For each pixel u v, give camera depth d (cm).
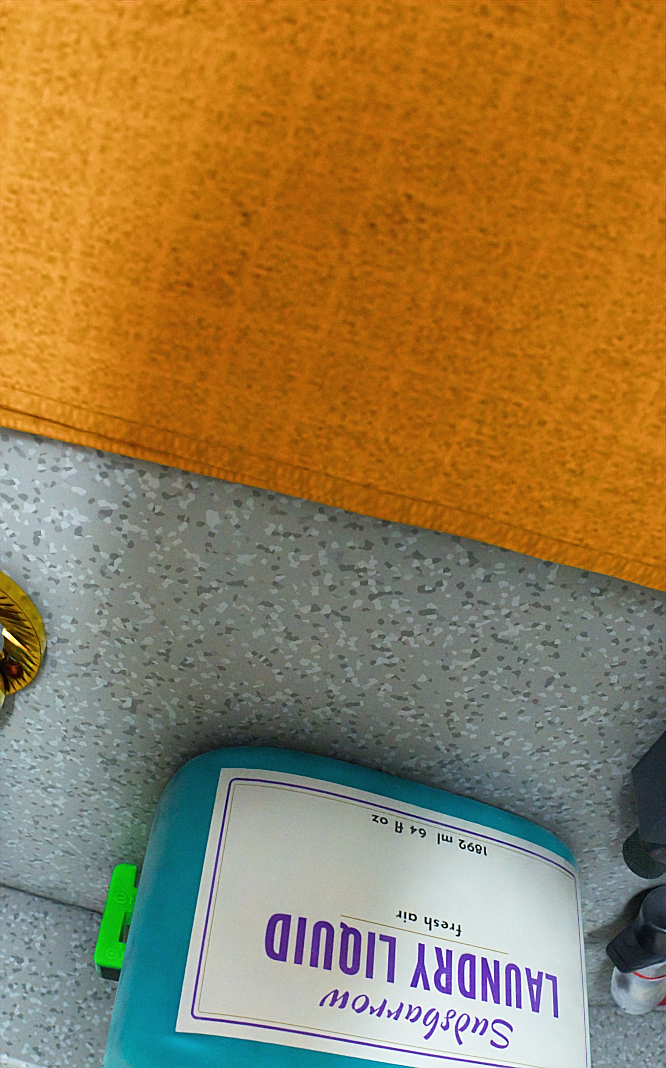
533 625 27.4
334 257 18.9
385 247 18.7
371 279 19.2
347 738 31.3
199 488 24.9
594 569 24.0
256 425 21.7
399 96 16.8
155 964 25.6
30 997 37.1
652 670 28.4
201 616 28.0
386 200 18.1
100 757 33.2
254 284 19.3
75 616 28.4
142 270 19.1
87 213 18.3
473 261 18.9
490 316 19.6
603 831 34.4
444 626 27.6
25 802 35.8
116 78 16.4
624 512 22.7
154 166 17.6
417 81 16.6
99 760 33.3
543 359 20.2
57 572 27.3
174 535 26.0
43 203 18.2
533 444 21.6
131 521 25.8
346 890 27.9
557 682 28.9
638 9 14.9
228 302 19.6
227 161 17.6
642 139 16.8
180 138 17.2
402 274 19.1
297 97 16.8
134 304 19.7
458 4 15.5
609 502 22.6
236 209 18.2
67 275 19.3
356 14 15.8
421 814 31.2
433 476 22.4
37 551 26.8
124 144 17.3
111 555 26.7
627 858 32.3
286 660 29.0
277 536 25.8
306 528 25.6
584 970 30.6
